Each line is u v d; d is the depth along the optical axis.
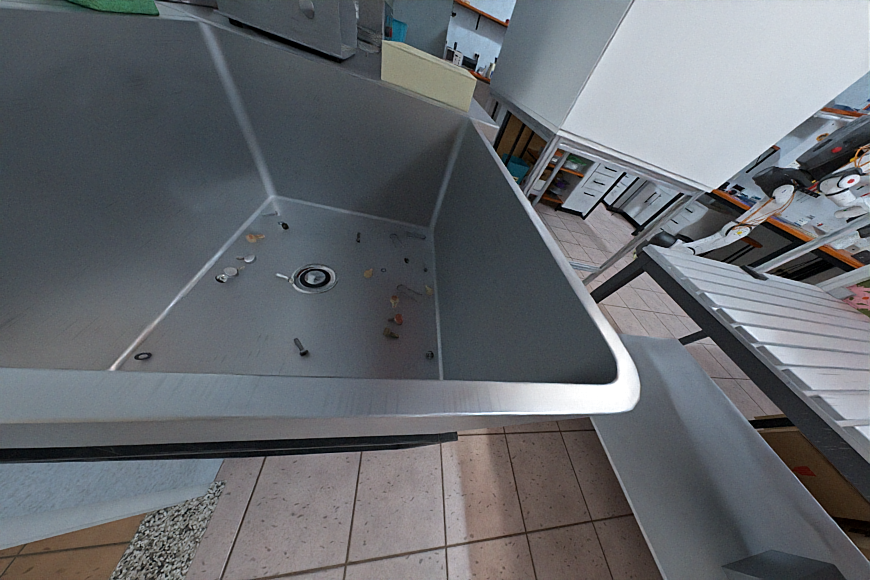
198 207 0.326
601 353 0.110
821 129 2.069
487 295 0.237
